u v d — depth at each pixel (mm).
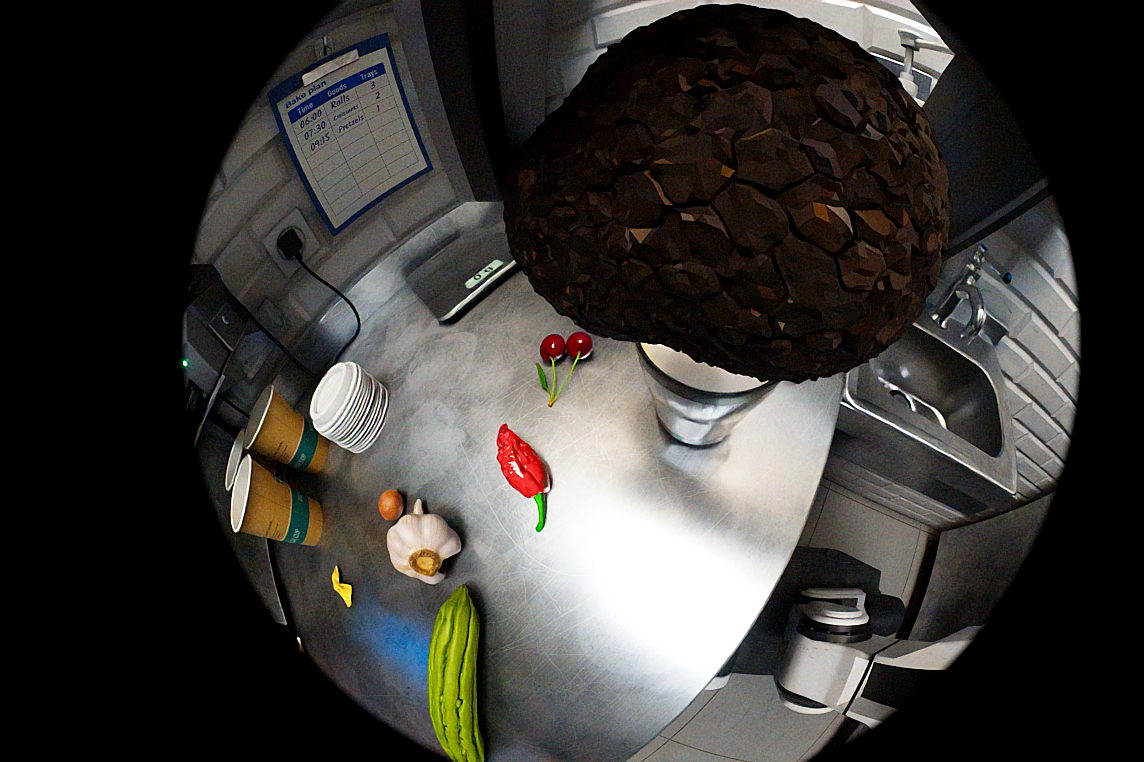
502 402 226
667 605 120
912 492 555
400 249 371
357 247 304
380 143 243
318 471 174
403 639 84
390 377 261
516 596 125
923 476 183
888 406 200
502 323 293
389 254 357
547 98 447
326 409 156
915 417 184
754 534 141
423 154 319
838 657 140
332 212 229
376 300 363
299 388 251
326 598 79
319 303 270
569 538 153
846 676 104
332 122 152
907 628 314
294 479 151
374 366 278
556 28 293
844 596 373
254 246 126
